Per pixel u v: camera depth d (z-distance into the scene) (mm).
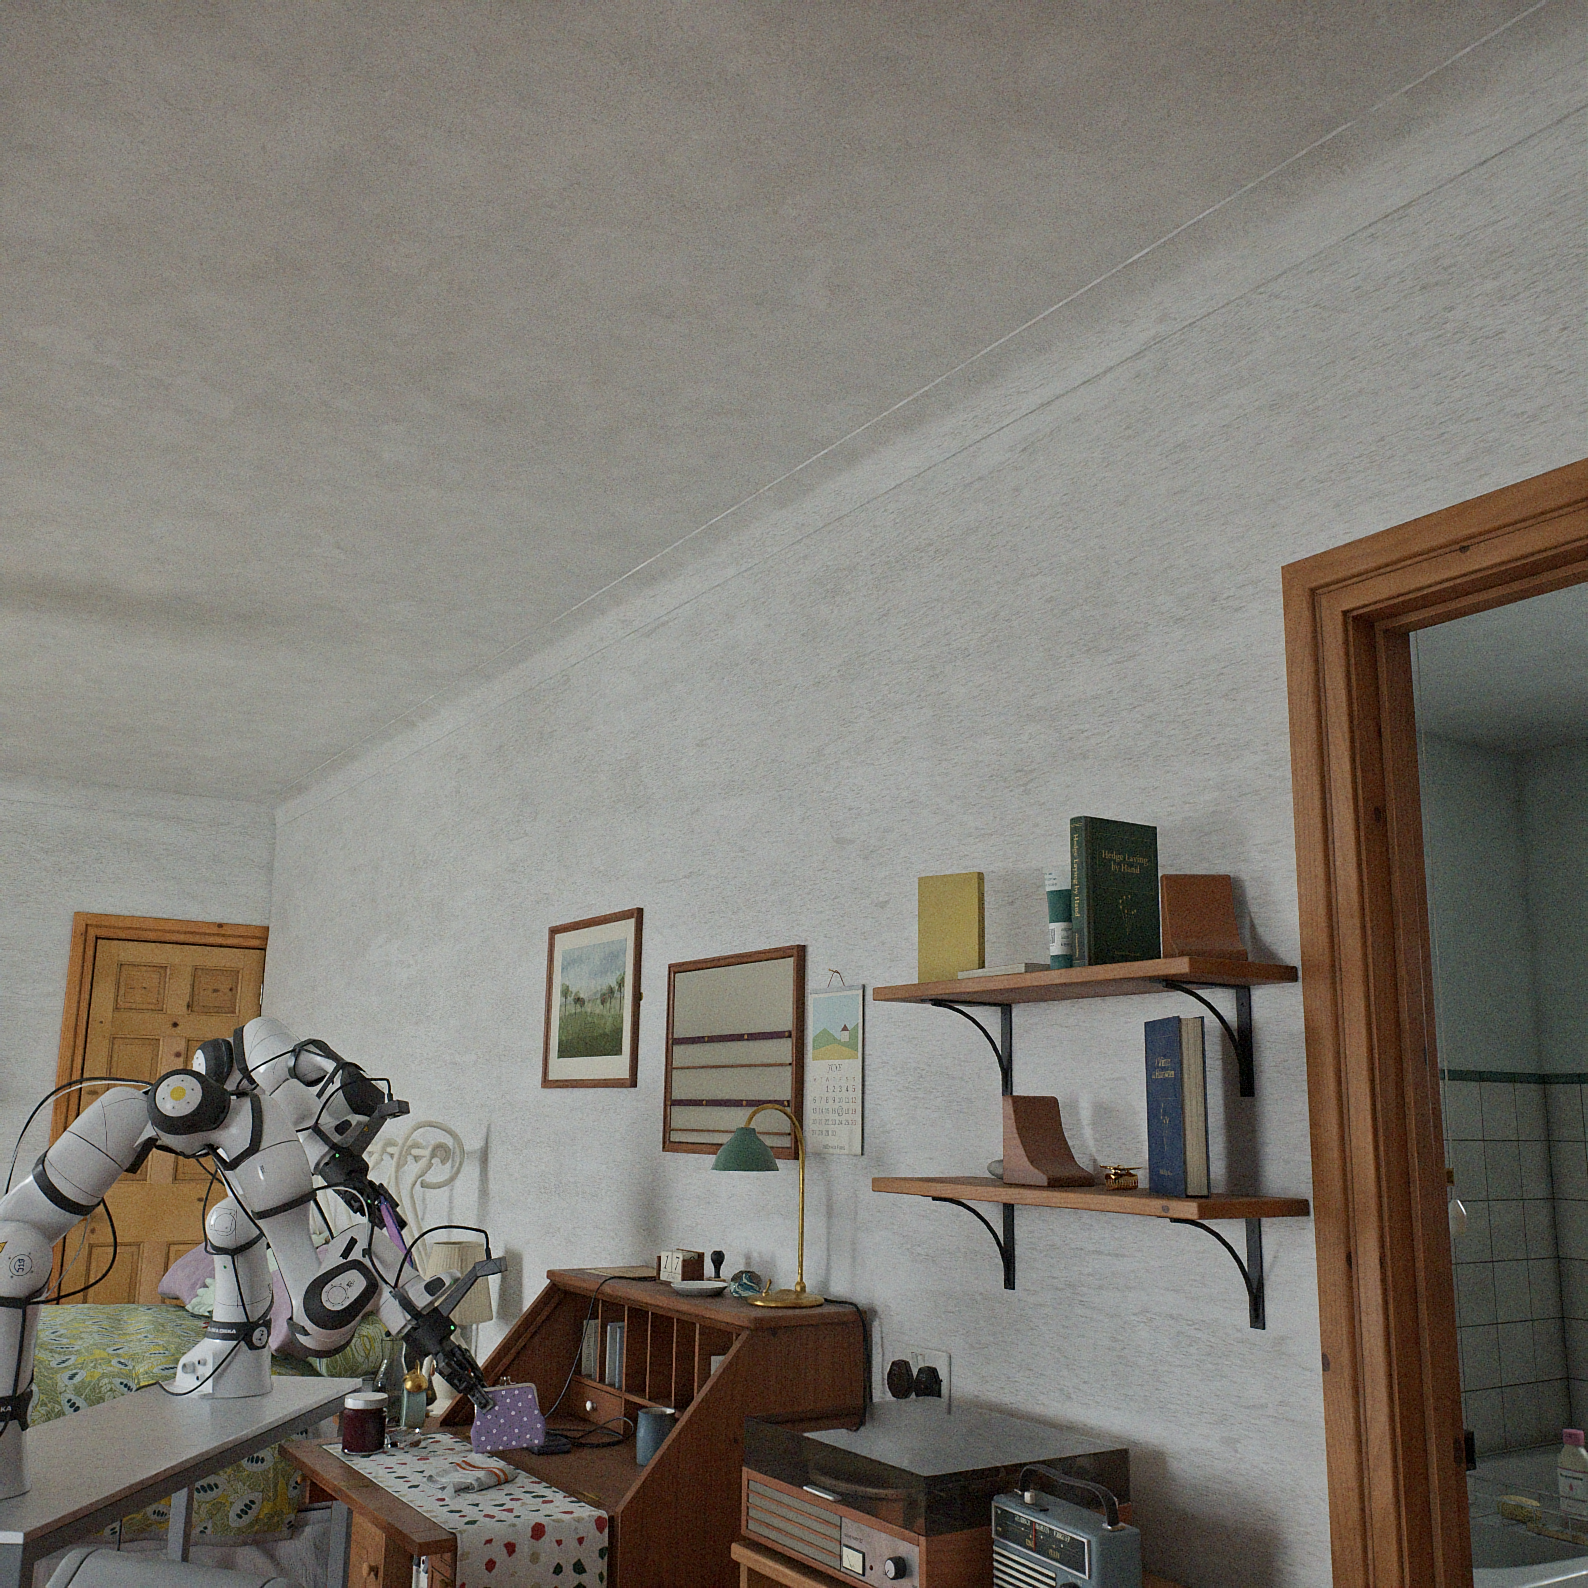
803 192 2110
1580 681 3641
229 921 6386
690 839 3391
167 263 2314
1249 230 2145
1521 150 1832
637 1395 2883
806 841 2987
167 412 2815
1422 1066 1874
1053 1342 2253
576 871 3884
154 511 3287
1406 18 1759
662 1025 3396
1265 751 2051
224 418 2835
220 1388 3015
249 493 3182
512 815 4296
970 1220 2442
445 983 4586
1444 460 1870
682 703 3502
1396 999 1886
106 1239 5948
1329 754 1949
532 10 1769
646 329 2488
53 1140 5883
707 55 1839
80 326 2507
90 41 1832
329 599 3842
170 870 6292
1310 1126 1892
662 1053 3380
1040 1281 2291
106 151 2044
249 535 3418
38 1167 2352
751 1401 2463
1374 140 1960
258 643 4219
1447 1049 3987
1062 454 2478
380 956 5142
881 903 2751
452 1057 4463
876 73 1867
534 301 2407
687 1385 2782
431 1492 2446
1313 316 2072
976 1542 1833
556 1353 3107
